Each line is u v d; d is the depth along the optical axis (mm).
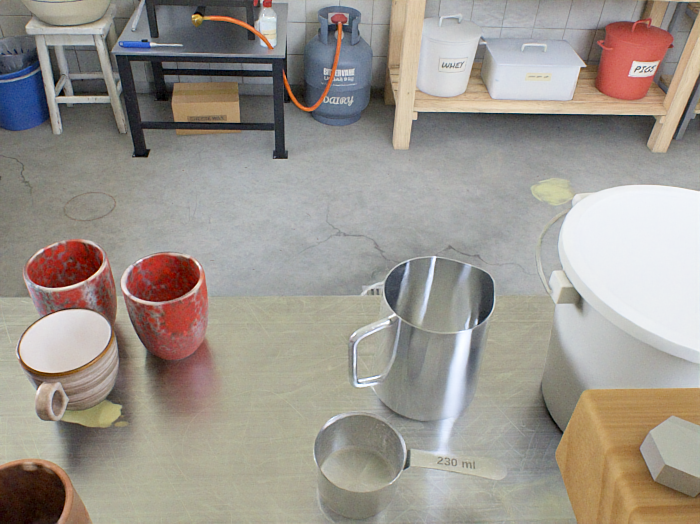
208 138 2792
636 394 213
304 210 2418
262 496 565
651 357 490
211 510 553
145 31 2515
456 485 581
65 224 2292
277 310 742
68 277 697
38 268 661
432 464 539
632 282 510
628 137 2961
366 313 744
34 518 529
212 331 712
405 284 648
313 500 564
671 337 463
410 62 2530
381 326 576
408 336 568
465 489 579
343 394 654
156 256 662
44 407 550
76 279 703
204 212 2382
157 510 551
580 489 215
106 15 2599
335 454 598
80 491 562
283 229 2324
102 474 575
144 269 662
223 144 2759
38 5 2397
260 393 650
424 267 640
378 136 2869
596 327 519
